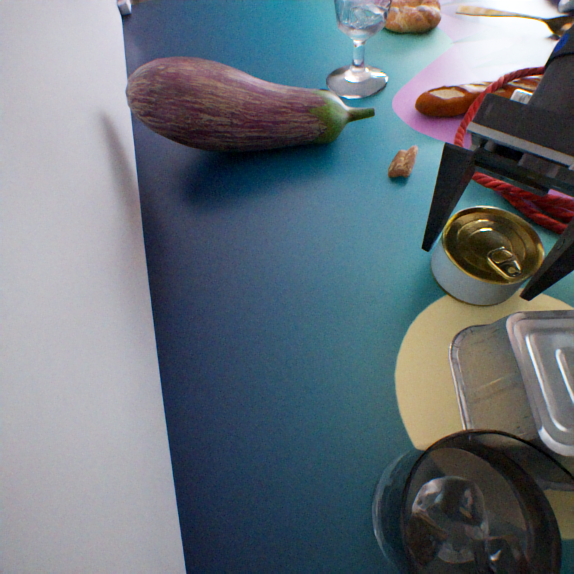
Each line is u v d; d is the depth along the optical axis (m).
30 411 0.134
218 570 0.219
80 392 0.171
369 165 0.388
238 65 0.513
